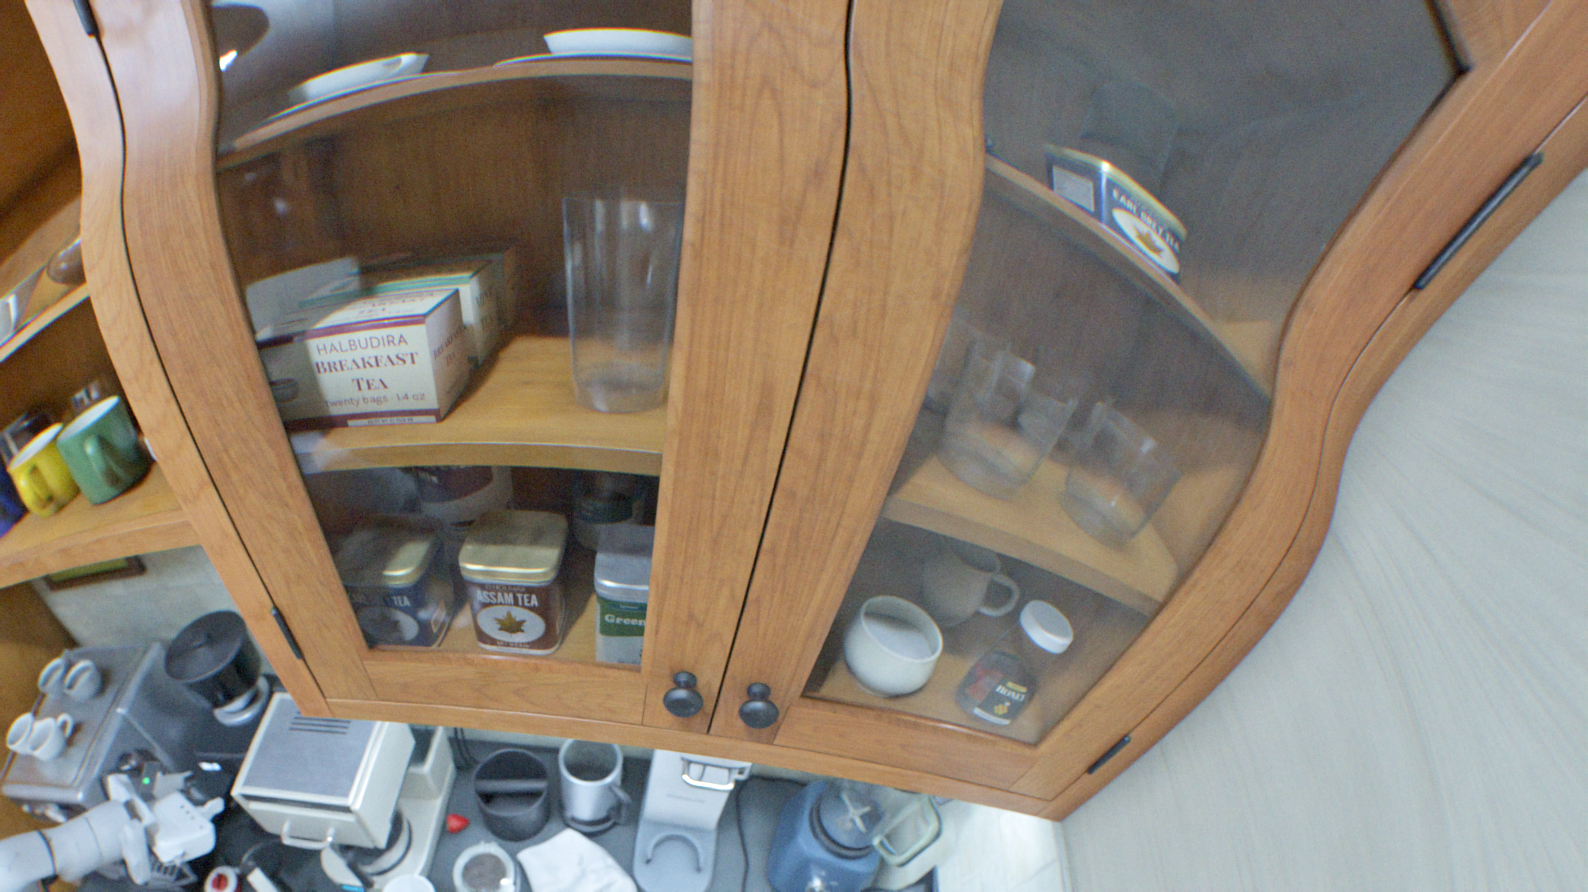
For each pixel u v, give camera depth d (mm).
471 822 1098
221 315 198
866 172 108
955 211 110
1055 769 466
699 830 1068
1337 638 144
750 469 288
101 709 767
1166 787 383
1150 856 403
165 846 657
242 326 211
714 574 364
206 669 739
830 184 123
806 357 224
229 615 776
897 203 121
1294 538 146
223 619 773
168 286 166
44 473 389
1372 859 139
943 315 174
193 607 852
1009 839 630
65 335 324
